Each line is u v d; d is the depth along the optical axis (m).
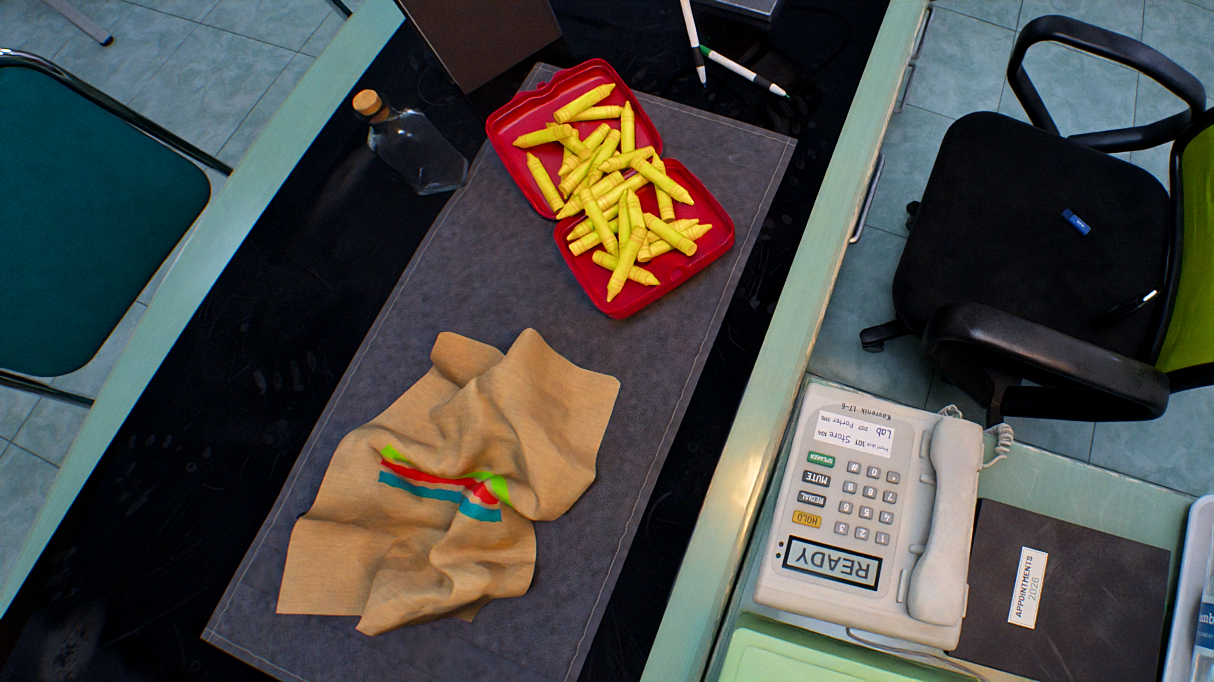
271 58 1.602
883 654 0.526
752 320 0.627
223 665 0.476
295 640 0.486
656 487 0.562
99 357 1.267
